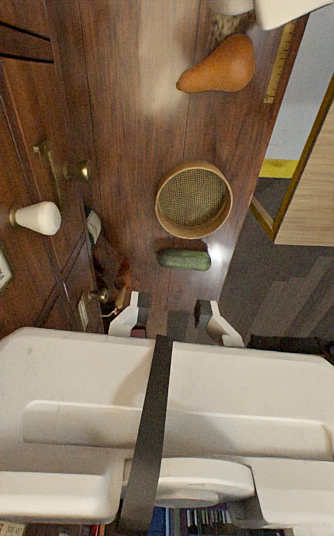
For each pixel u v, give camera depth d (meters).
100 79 0.400
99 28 0.361
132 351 0.128
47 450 0.090
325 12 0.787
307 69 0.880
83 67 0.390
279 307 2.105
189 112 0.428
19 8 0.164
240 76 0.346
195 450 0.100
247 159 0.478
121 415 0.106
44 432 0.097
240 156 0.474
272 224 0.768
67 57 0.382
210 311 0.173
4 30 0.150
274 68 0.388
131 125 0.442
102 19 0.355
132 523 0.076
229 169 0.491
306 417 0.116
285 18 0.143
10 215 0.163
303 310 2.126
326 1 0.134
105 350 0.127
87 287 0.370
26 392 0.105
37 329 0.131
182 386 0.118
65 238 0.269
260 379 0.127
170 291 0.723
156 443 0.087
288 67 0.387
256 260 1.771
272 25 0.147
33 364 0.115
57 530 0.289
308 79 0.898
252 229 1.602
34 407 0.104
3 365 0.111
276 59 0.380
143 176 0.502
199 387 0.119
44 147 0.200
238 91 0.408
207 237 0.597
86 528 1.064
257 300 2.050
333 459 0.105
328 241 0.719
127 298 0.746
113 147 0.467
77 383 0.112
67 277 0.283
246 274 1.861
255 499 0.103
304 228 0.692
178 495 0.089
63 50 0.377
